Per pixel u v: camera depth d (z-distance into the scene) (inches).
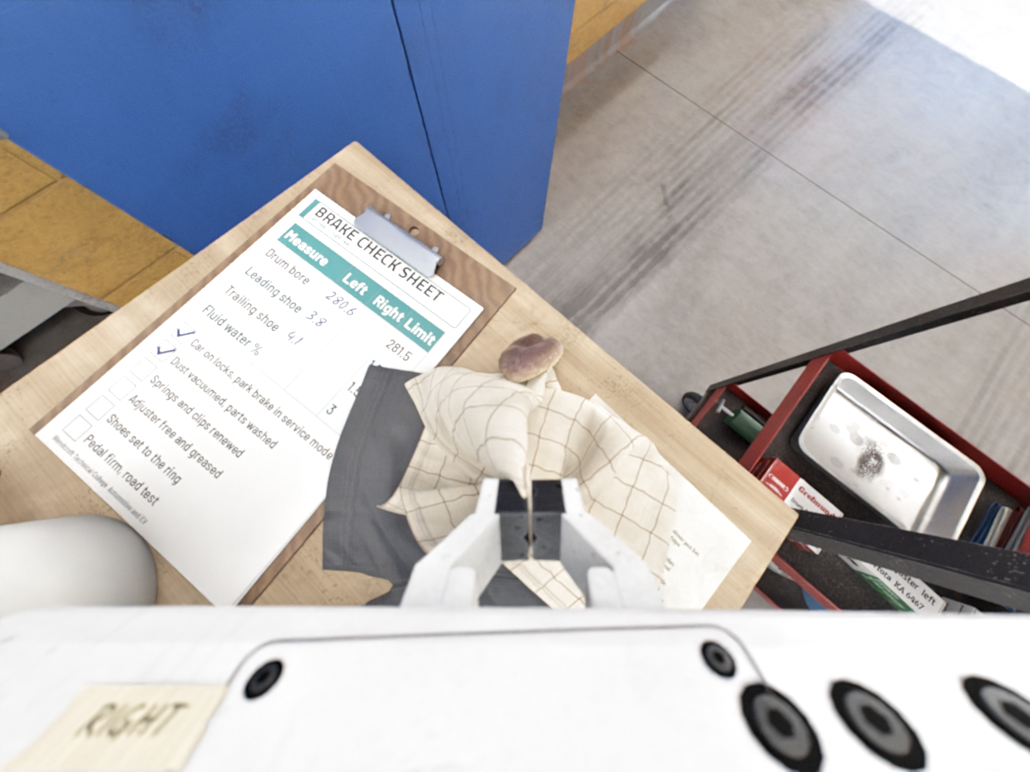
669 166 55.18
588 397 10.70
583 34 52.77
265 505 9.39
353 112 18.34
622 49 61.53
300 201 11.99
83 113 11.69
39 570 7.10
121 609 2.19
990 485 24.15
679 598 9.34
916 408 24.14
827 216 53.77
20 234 23.46
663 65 60.89
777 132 57.84
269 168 17.11
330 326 10.78
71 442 9.61
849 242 52.67
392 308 11.01
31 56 10.28
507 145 30.37
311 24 14.58
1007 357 48.62
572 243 50.83
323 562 9.17
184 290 11.11
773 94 60.04
